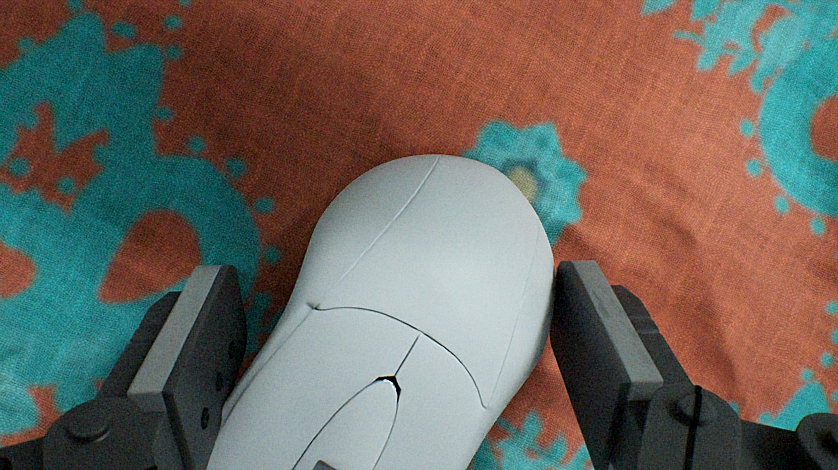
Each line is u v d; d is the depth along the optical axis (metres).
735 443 0.075
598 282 0.109
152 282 0.127
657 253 0.136
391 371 0.097
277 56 0.129
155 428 0.083
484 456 0.132
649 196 0.136
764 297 0.138
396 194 0.107
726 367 0.137
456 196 0.107
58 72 0.125
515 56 0.134
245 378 0.105
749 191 0.138
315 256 0.104
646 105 0.136
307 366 0.099
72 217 0.125
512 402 0.133
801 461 0.075
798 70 0.139
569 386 0.113
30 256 0.124
